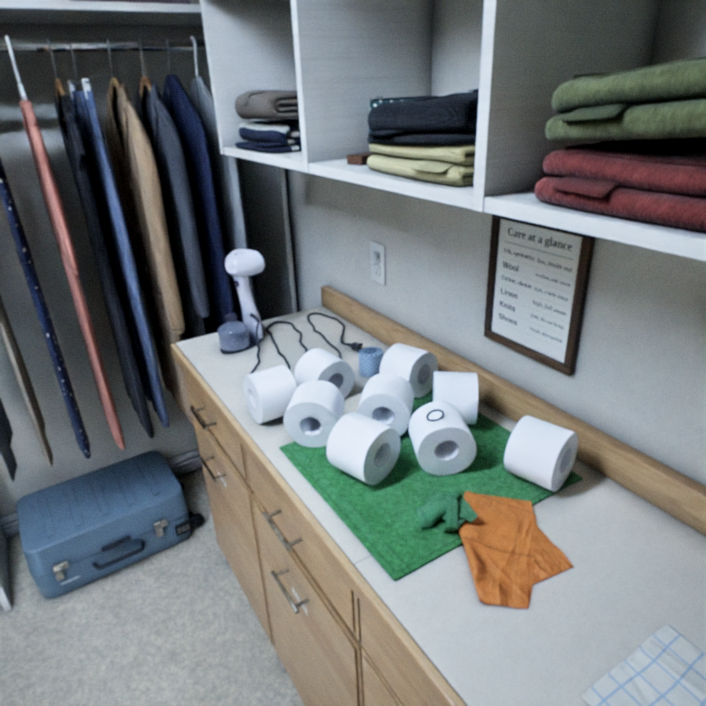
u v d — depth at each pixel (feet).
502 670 2.306
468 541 2.886
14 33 5.475
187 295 5.924
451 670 2.314
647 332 3.003
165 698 5.234
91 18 5.293
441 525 3.051
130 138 5.110
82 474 7.506
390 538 2.978
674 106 1.671
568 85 1.999
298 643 4.350
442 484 3.360
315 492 3.358
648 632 2.437
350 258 5.553
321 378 4.100
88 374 7.065
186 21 5.824
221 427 4.662
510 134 2.320
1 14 4.805
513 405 3.927
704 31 2.399
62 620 6.055
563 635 2.440
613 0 2.356
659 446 3.125
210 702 5.184
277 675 5.397
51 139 5.953
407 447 3.713
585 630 2.457
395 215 4.704
